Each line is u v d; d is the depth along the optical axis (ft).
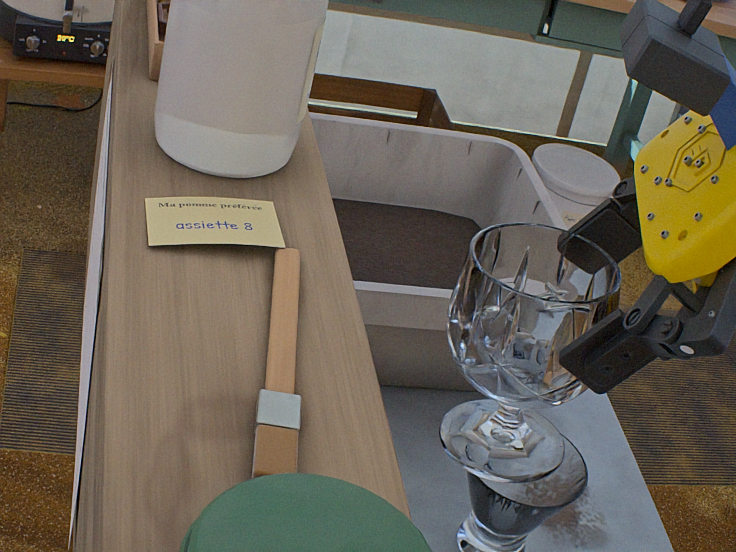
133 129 2.449
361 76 11.074
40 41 8.144
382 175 4.158
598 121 11.549
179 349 1.879
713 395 8.406
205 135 2.278
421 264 3.885
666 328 1.558
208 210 2.200
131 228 2.140
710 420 8.140
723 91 1.473
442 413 3.525
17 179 9.177
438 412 3.525
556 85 11.274
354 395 1.860
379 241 3.942
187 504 1.604
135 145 2.395
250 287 2.053
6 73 8.171
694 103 1.492
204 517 1.352
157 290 1.999
